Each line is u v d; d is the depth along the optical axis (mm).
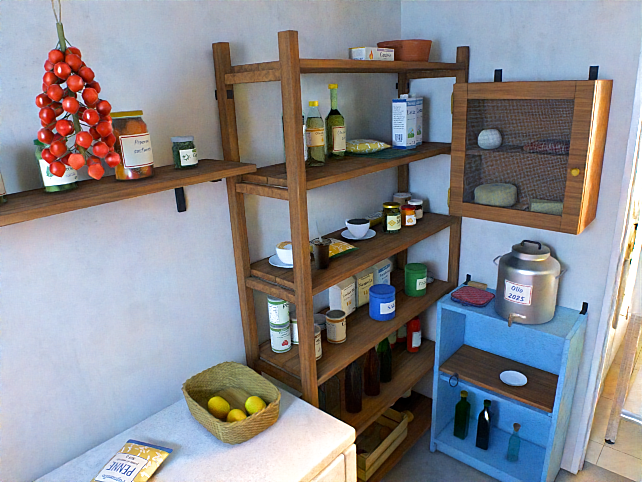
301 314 1461
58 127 831
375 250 1764
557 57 1743
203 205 1511
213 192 1531
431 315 2478
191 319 1557
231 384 1554
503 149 1820
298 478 1178
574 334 1757
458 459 2282
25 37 1044
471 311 1977
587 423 2050
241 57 1513
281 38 1208
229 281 1652
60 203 948
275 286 1545
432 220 2113
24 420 1198
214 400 1397
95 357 1322
